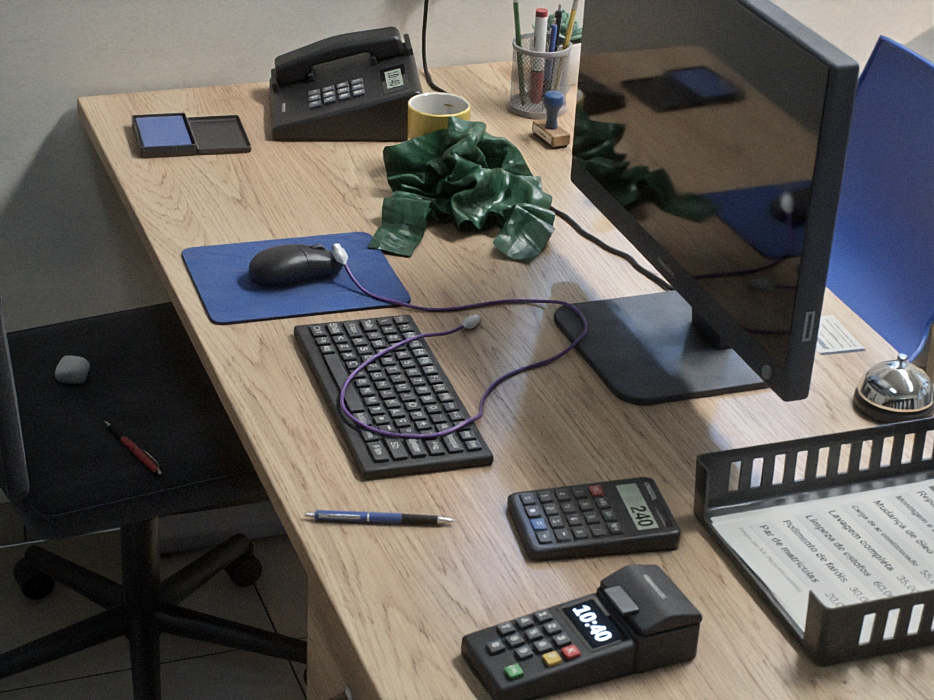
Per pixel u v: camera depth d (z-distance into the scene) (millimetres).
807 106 1815
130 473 2411
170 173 2534
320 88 2711
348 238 2387
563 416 2056
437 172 2474
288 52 2763
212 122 2678
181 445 2471
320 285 2276
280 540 3108
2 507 3021
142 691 2619
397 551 1828
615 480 1920
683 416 2068
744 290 1977
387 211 2424
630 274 2350
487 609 1757
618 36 2184
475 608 1758
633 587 1708
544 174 2592
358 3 2833
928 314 2757
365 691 1763
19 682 2773
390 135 2653
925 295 2789
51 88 2734
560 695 1658
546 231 2395
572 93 2847
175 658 2838
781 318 1912
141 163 2556
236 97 2768
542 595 1780
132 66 2759
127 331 2697
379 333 2159
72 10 2692
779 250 1899
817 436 1921
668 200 2116
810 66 1801
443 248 2385
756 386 2123
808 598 1700
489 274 2331
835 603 1781
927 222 2821
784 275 1896
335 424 2018
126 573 2701
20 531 3052
